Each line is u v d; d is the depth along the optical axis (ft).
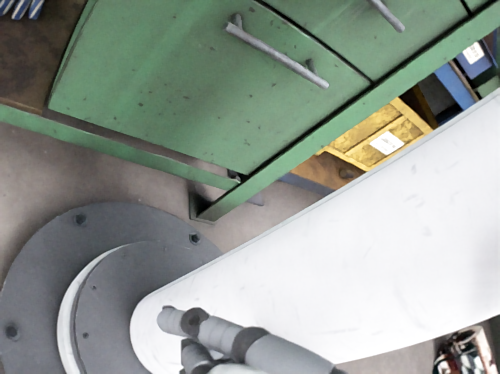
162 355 1.330
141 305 1.568
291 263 0.895
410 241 0.666
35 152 2.057
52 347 1.477
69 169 2.192
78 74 1.440
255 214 3.203
